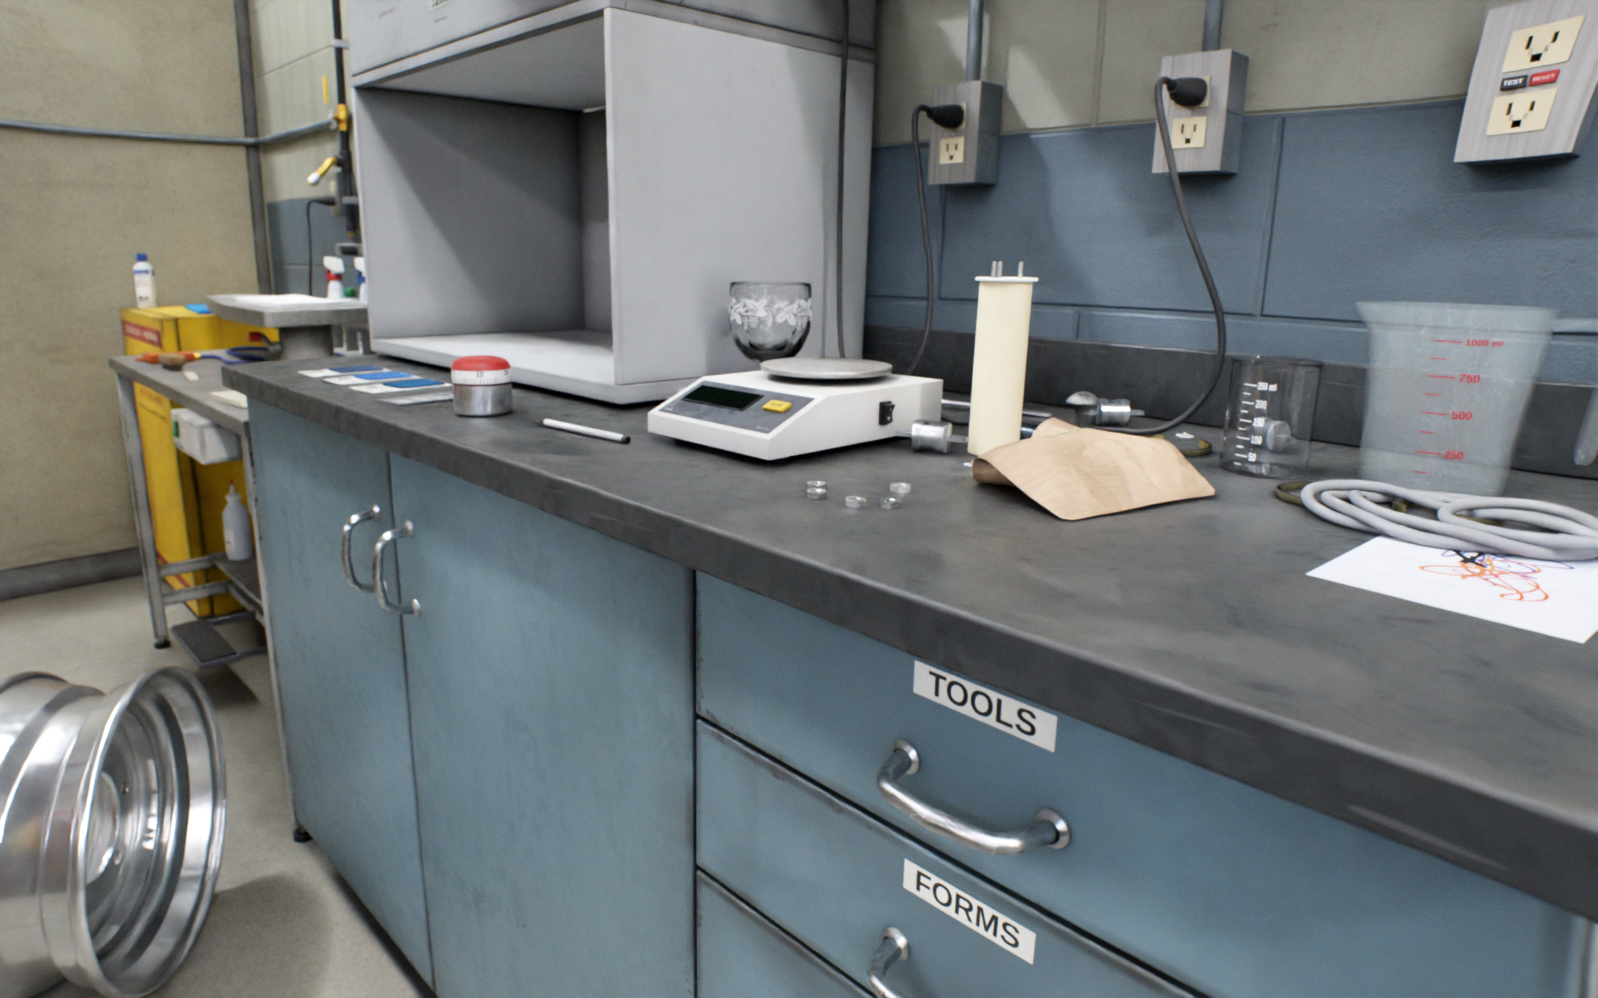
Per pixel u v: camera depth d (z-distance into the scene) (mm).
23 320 2803
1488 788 325
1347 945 394
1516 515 617
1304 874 403
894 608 512
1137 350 1060
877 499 698
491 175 1641
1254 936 424
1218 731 392
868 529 621
